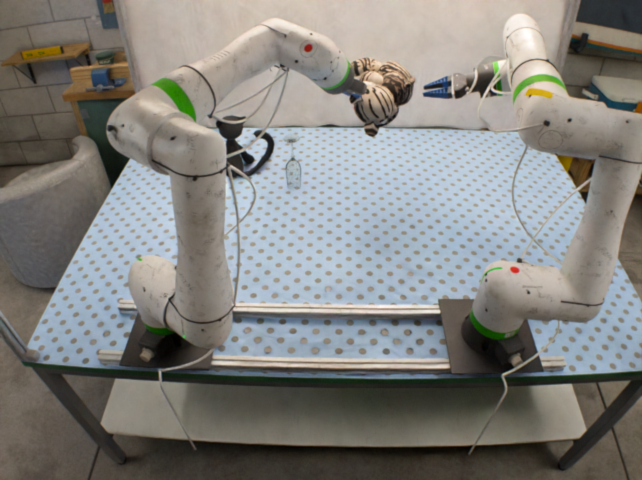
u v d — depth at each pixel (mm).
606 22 2297
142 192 1791
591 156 897
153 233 1610
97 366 1210
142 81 1990
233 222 1646
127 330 1302
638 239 2721
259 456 1814
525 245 1538
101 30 2725
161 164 813
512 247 1532
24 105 3100
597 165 931
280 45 1050
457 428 1648
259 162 1863
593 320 1296
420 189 1774
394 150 1981
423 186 1788
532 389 1750
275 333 1293
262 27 1049
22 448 1796
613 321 1289
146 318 1128
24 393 1997
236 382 1240
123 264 1499
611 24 2299
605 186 918
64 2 2588
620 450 1755
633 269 2530
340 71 1092
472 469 1749
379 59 1913
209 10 1785
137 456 1802
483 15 1756
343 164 1905
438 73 1958
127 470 1756
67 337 1280
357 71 1522
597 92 2551
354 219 1648
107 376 1257
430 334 1281
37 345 1257
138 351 1206
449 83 1380
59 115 3161
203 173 791
